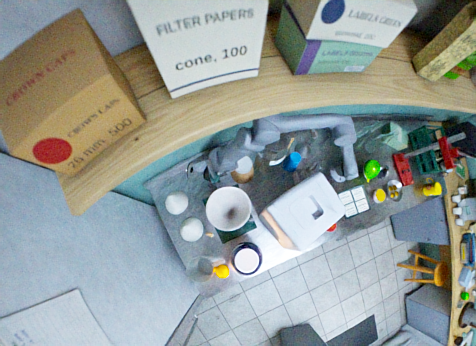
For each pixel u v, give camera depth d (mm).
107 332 294
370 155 794
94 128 123
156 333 478
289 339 1735
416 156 835
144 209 683
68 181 161
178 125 189
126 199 538
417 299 2051
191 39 93
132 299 427
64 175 155
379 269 2044
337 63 178
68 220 248
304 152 704
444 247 1693
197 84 163
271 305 1855
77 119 97
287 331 1887
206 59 126
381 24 103
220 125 210
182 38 88
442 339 1735
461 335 1632
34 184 163
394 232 1955
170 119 182
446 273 1639
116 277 386
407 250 2077
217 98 188
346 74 206
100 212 371
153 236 702
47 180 192
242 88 190
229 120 206
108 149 169
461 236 1178
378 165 724
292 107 224
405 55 200
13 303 116
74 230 264
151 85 151
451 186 1012
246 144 392
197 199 692
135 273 484
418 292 2157
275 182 747
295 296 1887
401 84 226
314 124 341
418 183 905
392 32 114
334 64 180
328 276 1910
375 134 760
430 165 829
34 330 137
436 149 783
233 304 1762
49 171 196
